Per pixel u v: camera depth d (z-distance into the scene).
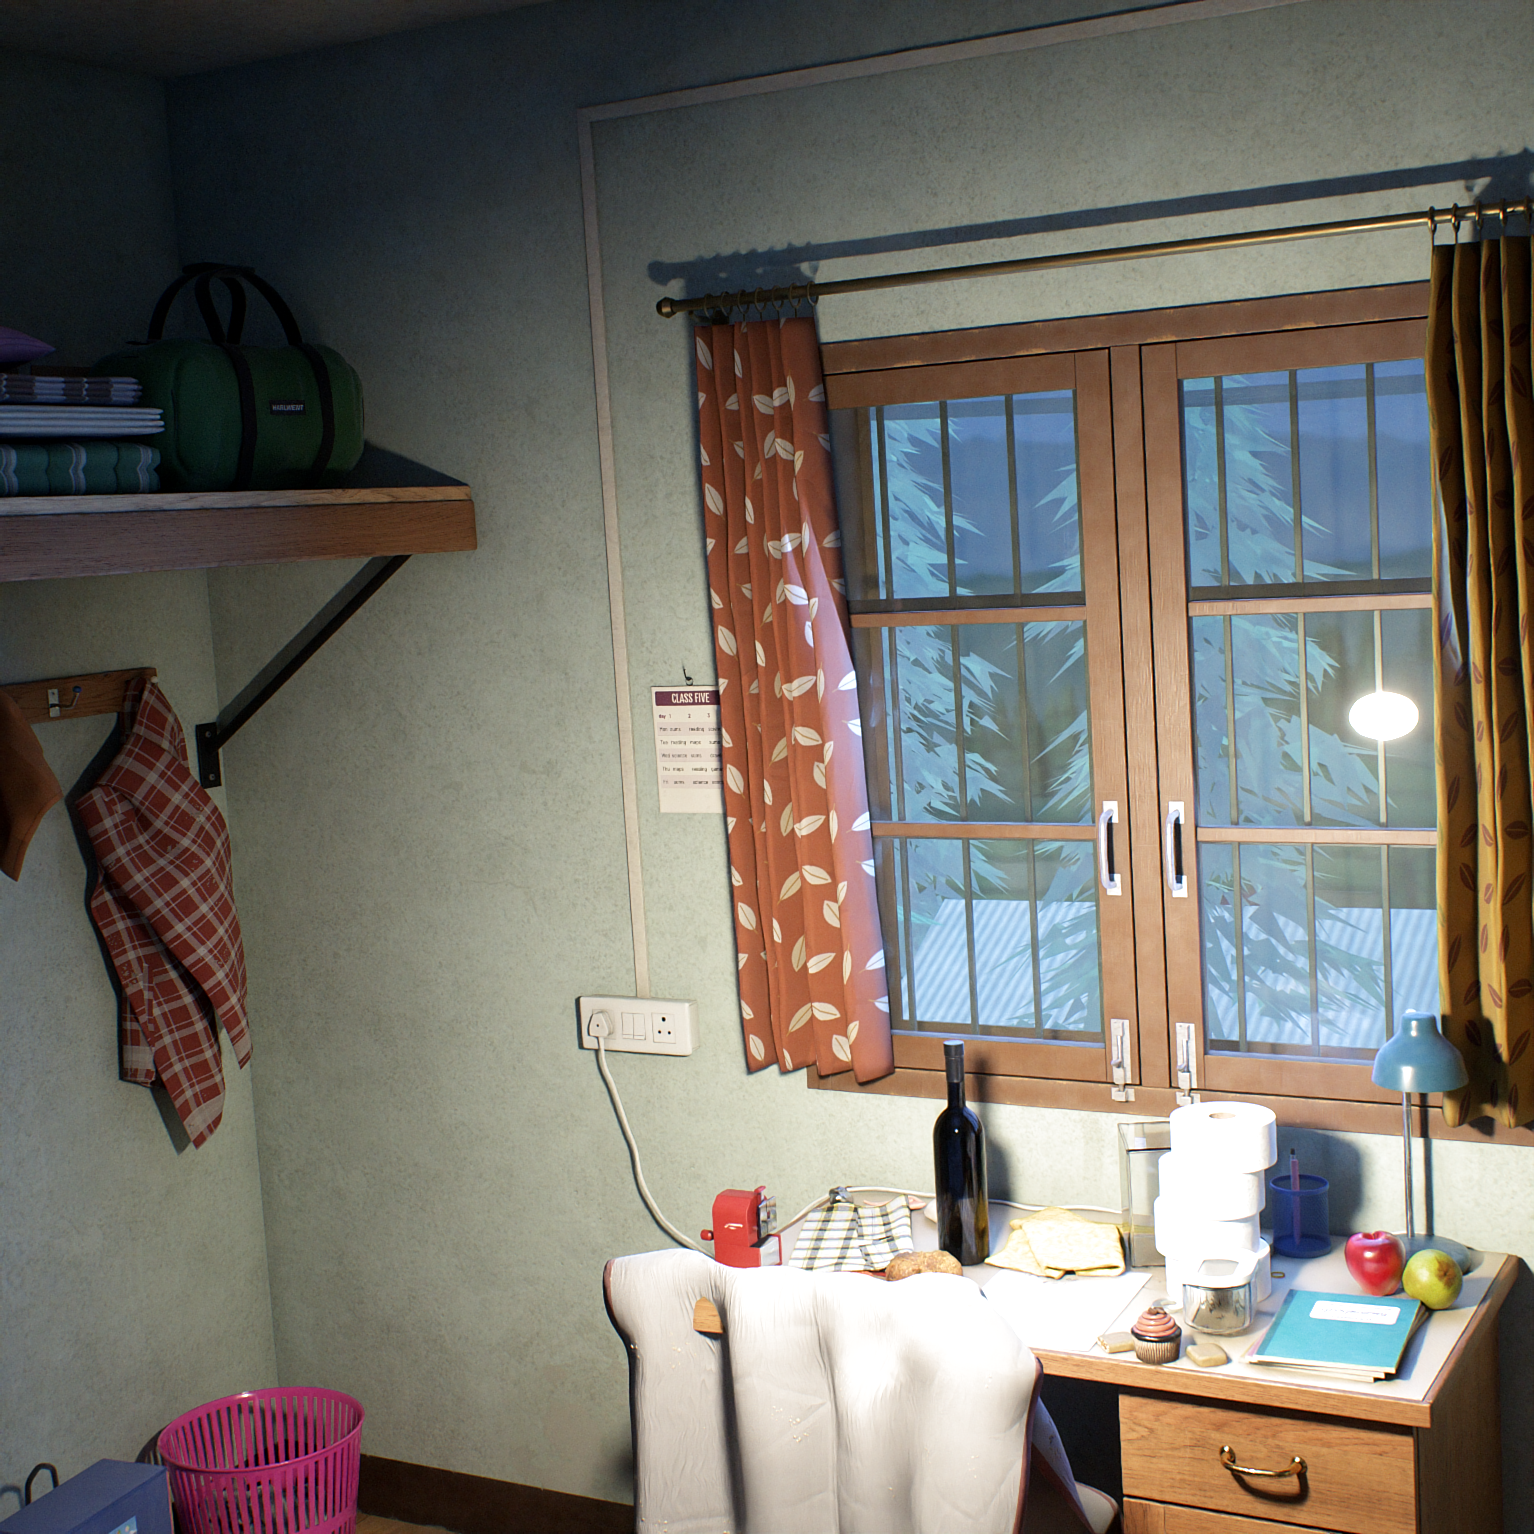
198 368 3.310
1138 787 3.263
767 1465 2.667
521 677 3.783
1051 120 3.207
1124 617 3.240
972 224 3.286
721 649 3.425
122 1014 3.879
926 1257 3.058
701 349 3.350
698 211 3.505
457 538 3.735
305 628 3.999
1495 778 2.898
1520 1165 3.072
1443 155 2.953
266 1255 4.240
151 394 3.279
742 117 3.446
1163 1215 2.973
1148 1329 2.765
